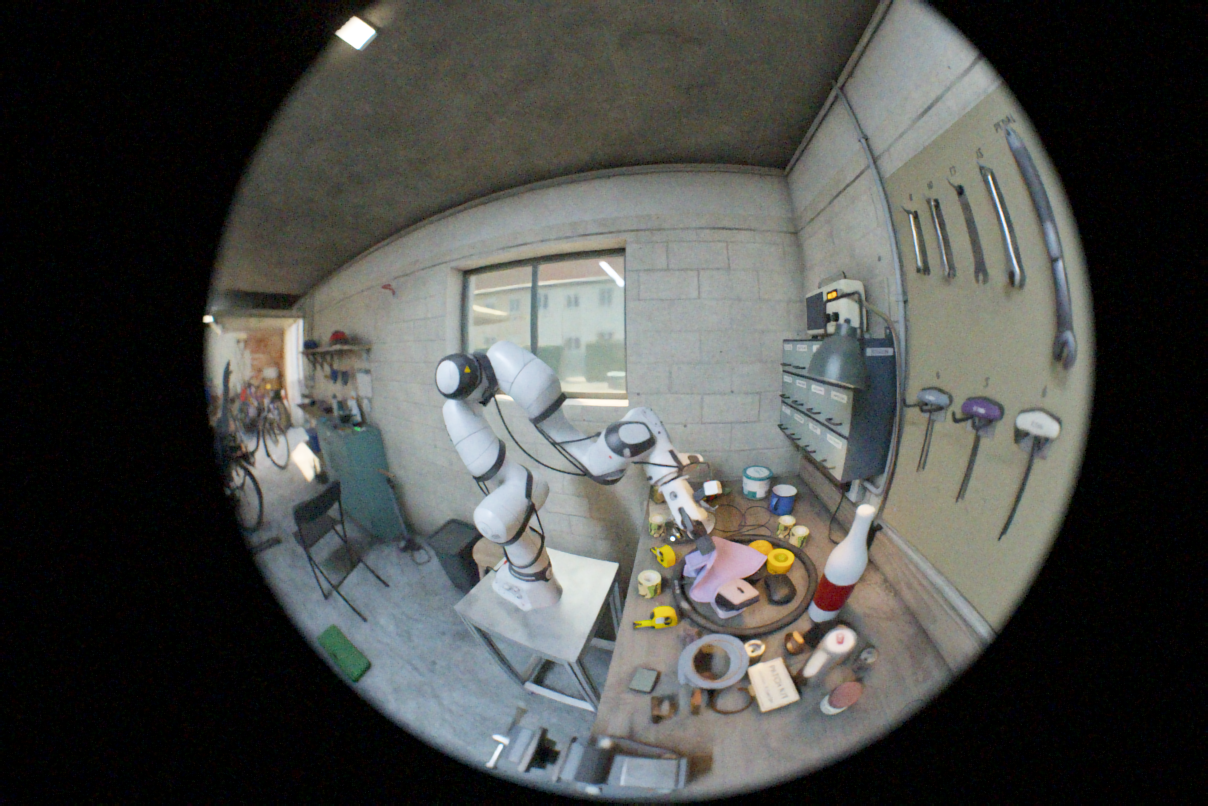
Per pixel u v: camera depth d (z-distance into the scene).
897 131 0.304
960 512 0.197
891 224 0.435
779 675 0.193
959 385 0.267
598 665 0.698
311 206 0.488
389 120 0.399
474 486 1.244
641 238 1.099
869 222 0.536
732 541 0.631
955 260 0.255
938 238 0.271
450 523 1.182
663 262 1.094
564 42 0.382
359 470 1.060
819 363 0.402
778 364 1.064
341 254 1.164
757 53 0.410
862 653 0.157
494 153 0.839
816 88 0.484
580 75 0.527
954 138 0.145
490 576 0.588
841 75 0.382
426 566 1.065
